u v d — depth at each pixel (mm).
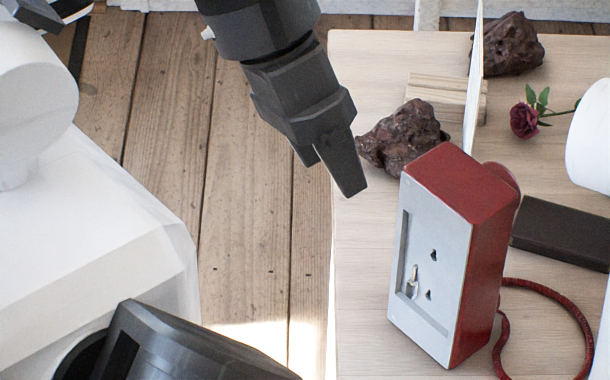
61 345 699
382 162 1459
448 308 1222
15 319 684
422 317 1254
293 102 975
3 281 697
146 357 649
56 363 698
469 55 1590
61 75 682
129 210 749
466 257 1142
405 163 1437
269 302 2304
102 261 718
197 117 2659
